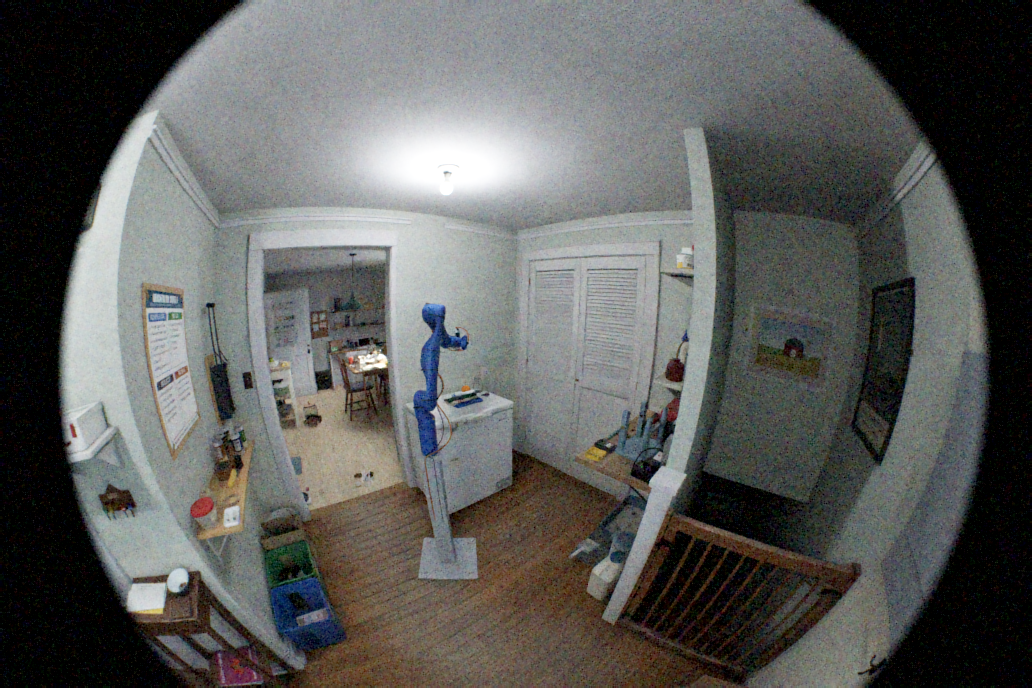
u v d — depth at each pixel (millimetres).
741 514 3893
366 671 690
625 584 1043
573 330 2416
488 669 858
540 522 2048
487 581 1464
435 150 995
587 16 266
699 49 275
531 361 2831
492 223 2401
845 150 297
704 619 1487
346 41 250
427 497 1423
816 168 504
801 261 1053
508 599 1334
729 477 1581
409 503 2149
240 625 388
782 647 414
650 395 1996
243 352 1234
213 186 579
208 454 730
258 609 549
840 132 245
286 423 3228
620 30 295
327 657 678
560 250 2340
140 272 233
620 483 2254
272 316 3677
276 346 3842
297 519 1295
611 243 1989
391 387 2183
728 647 931
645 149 903
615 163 1093
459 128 831
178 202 360
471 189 1539
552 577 1511
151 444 290
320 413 3731
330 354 4602
